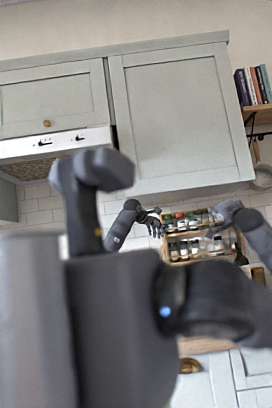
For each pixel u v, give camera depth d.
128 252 0.400
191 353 0.856
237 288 0.385
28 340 0.315
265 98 1.429
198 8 1.749
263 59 1.688
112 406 0.361
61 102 1.311
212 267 0.402
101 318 0.379
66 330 0.358
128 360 0.355
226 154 1.261
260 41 1.707
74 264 0.411
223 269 0.398
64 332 0.355
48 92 1.320
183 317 0.390
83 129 1.137
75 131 1.131
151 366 0.376
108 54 1.336
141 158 1.263
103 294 0.380
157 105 1.303
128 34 1.726
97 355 0.378
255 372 0.889
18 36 1.734
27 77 1.326
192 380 0.887
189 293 0.395
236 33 1.718
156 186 1.234
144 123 1.289
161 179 1.239
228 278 0.390
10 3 1.766
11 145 1.125
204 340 0.862
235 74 1.488
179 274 0.421
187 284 0.409
